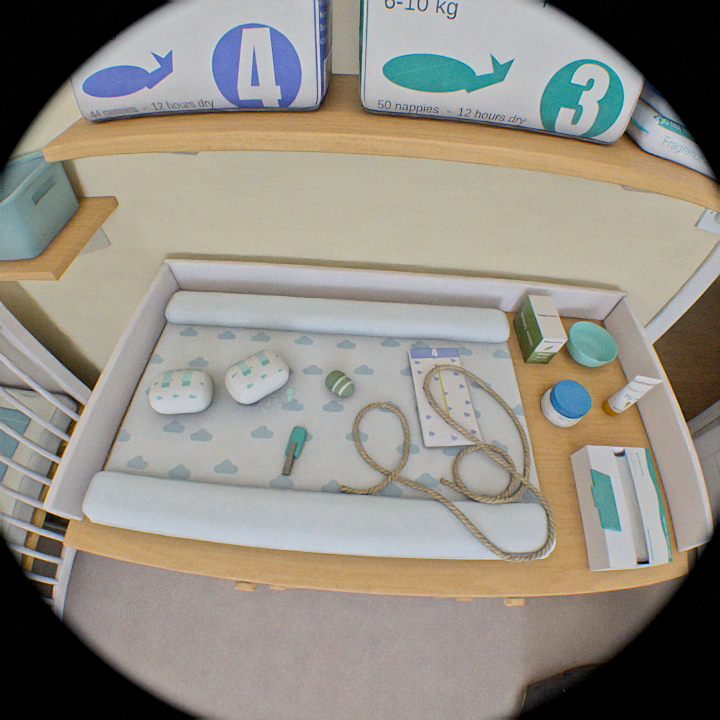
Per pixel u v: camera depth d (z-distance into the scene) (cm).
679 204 54.1
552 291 69.7
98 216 57.9
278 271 70.5
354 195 60.2
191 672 99.8
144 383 60.1
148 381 60.4
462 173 55.4
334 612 114.1
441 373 61.5
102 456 53.2
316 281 72.1
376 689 100.2
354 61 43.1
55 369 94.8
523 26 25.6
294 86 32.1
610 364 68.6
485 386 60.8
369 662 105.2
